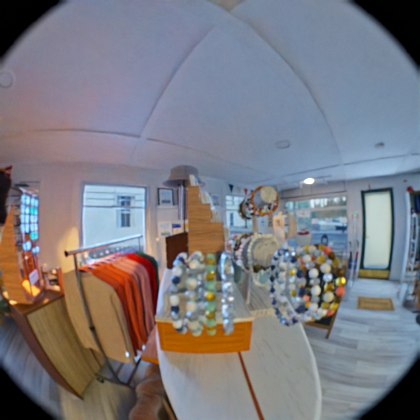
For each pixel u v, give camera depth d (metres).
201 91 0.735
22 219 0.438
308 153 1.506
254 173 2.468
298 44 0.313
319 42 0.251
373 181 1.951
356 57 0.208
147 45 0.369
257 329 0.212
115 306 0.618
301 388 0.061
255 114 0.947
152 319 1.005
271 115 0.935
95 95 0.596
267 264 0.195
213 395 0.077
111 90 0.602
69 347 0.493
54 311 0.518
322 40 0.231
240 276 0.437
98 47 0.285
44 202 1.215
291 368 0.098
